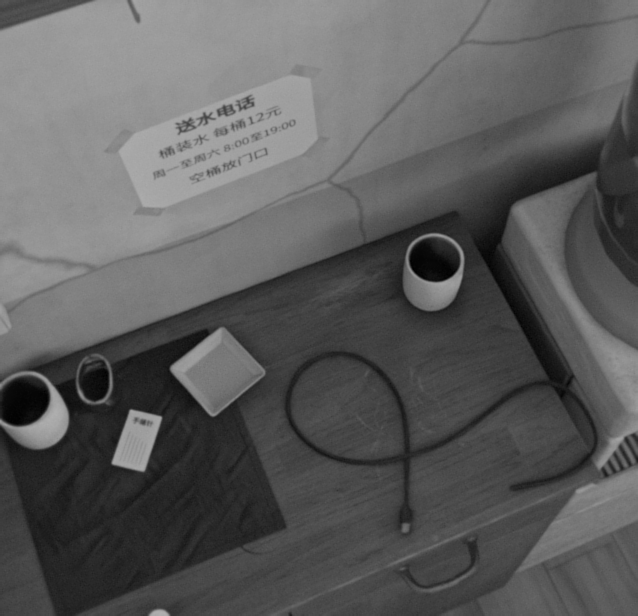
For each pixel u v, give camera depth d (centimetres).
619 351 120.7
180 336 131.0
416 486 122.2
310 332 131.0
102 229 109.7
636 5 113.7
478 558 129.4
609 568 201.5
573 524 173.3
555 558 202.4
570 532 180.2
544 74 118.4
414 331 130.9
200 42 91.0
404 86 109.3
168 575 117.9
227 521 120.5
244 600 116.7
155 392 127.6
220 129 102.8
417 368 128.7
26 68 85.3
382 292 133.4
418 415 126.0
